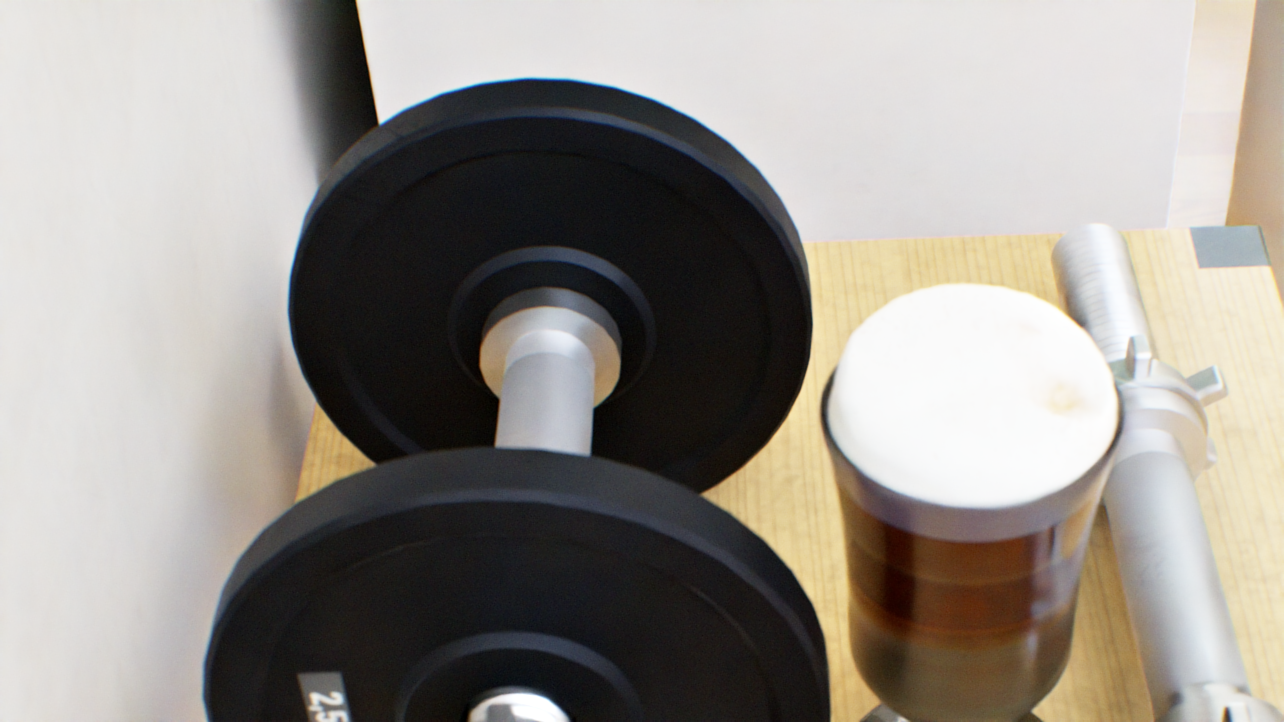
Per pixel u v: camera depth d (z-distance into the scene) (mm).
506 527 524
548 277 671
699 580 537
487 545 532
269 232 871
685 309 684
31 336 591
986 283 833
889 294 831
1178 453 698
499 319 672
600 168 646
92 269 645
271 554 535
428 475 523
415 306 683
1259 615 707
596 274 670
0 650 560
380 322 687
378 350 695
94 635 636
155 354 707
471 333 687
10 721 566
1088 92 912
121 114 678
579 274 670
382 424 716
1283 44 1637
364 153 645
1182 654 634
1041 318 557
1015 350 548
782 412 710
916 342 549
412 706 570
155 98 716
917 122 922
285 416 889
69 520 617
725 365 700
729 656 561
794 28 890
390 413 714
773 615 546
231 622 548
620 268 672
